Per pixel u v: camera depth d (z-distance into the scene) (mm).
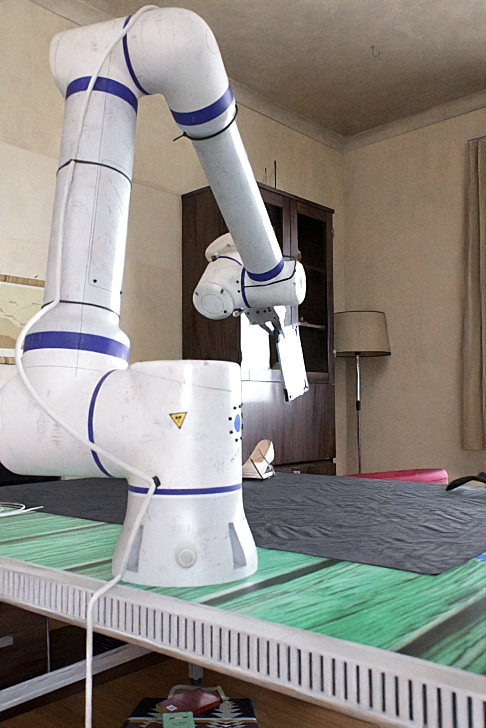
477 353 3684
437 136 4055
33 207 2807
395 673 568
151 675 2526
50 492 1775
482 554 1001
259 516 1353
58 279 977
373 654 606
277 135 4023
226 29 3170
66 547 1070
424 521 1285
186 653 722
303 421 3403
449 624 680
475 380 3671
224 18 3082
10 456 958
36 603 903
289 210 3397
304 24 3134
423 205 4099
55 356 943
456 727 538
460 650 608
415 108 4014
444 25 3156
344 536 1138
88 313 982
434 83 3711
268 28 3164
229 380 894
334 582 843
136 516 875
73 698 2335
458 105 3939
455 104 3940
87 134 1037
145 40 1037
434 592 797
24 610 2184
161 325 3288
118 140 1055
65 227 1010
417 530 1191
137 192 3217
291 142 4121
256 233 1346
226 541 860
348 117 4127
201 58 1051
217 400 876
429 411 4016
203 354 3255
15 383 975
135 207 3203
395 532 1172
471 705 531
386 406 4219
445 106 3971
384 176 4297
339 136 4392
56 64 1095
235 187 1252
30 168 2805
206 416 866
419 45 3325
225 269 1526
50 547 1071
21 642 2172
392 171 4258
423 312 4069
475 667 568
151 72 1061
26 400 945
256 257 1394
